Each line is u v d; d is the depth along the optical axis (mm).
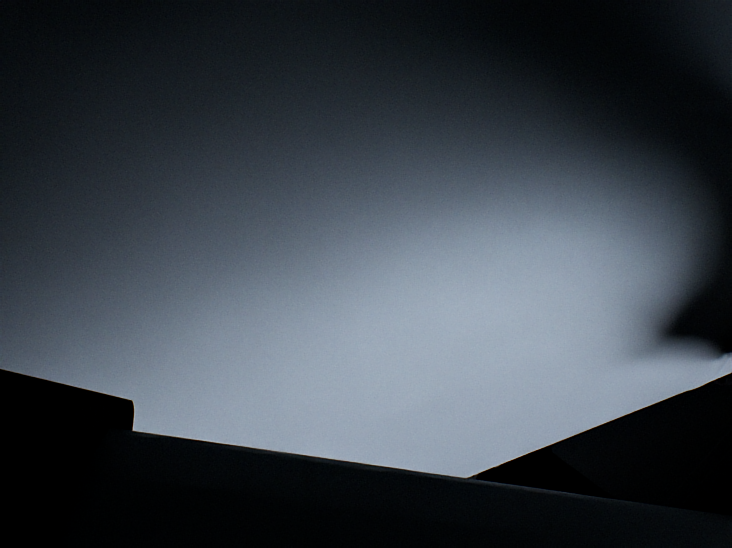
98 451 106
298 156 129
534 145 134
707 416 538
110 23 122
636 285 147
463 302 141
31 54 121
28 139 123
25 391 109
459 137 132
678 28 132
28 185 124
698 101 136
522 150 134
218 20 123
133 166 126
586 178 137
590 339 150
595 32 131
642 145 137
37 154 124
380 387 144
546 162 135
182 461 107
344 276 135
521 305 143
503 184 135
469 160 133
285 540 102
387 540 103
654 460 532
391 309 139
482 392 151
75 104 123
